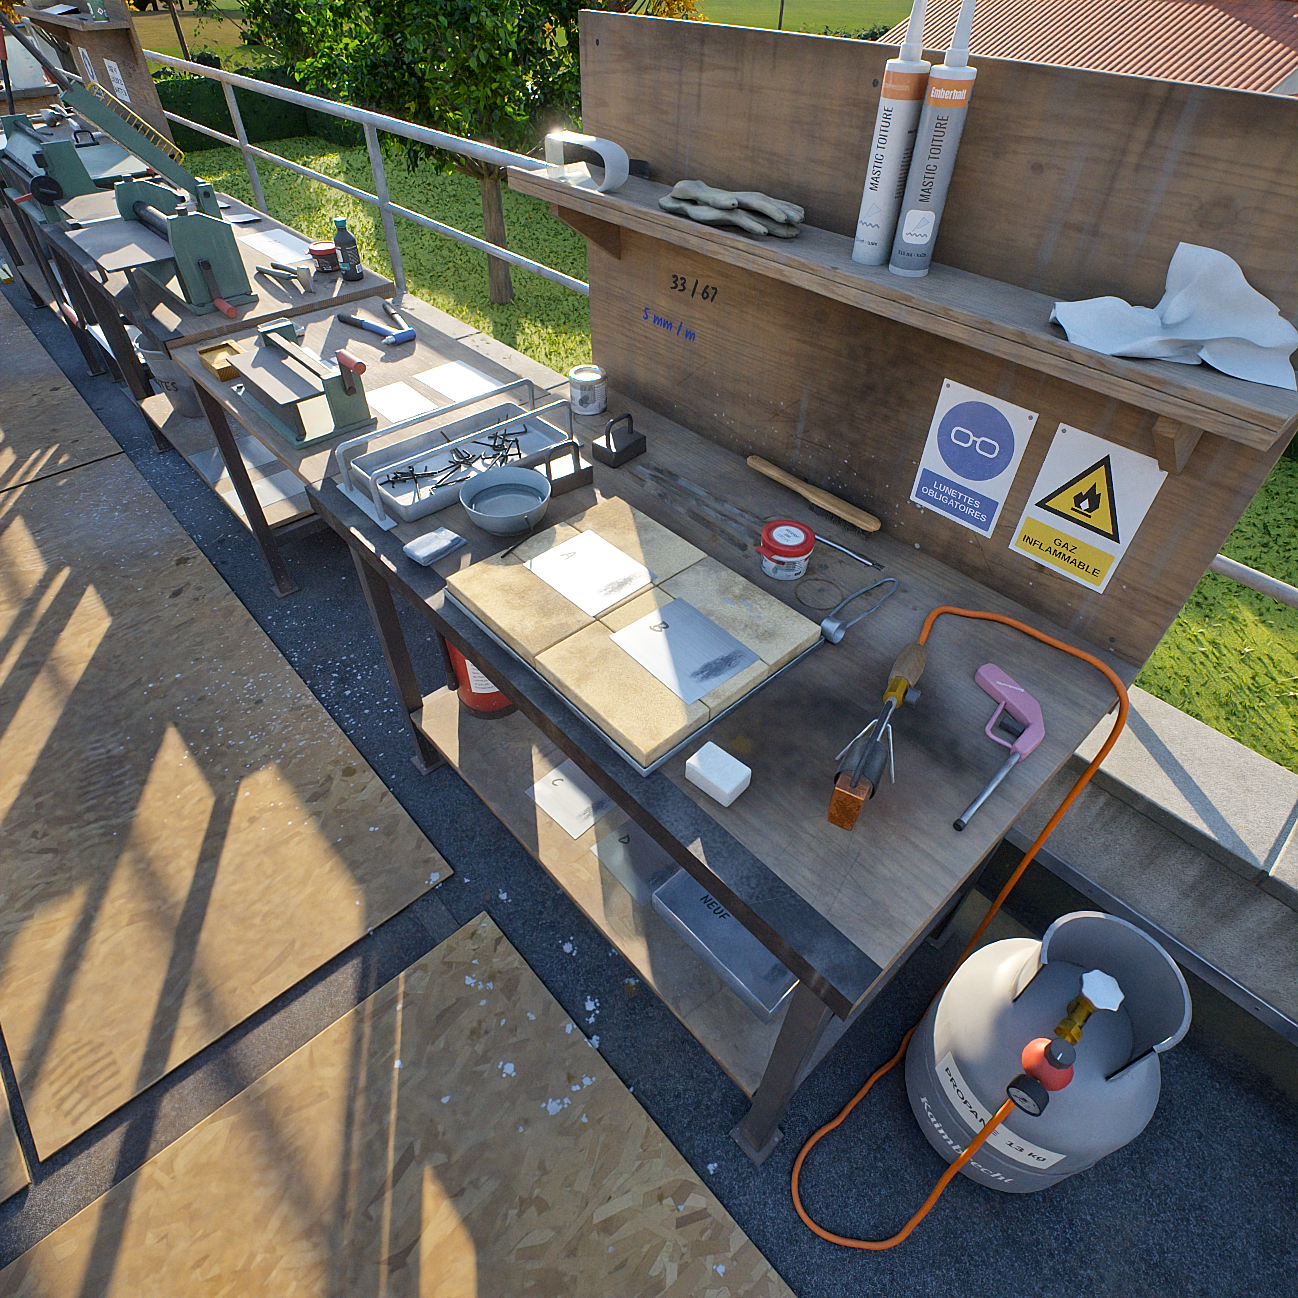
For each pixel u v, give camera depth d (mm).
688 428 1510
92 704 2003
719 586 1102
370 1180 1253
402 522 1266
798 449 1321
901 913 777
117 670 2094
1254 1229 1219
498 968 1515
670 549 1165
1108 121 784
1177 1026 931
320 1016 1451
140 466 2889
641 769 891
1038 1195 1255
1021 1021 1047
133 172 2615
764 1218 1230
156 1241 1185
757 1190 1258
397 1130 1306
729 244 1016
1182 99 731
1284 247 727
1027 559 1092
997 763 918
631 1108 1337
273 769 1859
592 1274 1168
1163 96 741
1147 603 991
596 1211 1227
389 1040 1413
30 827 1729
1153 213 792
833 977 729
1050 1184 1155
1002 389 1003
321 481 1354
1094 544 1006
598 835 1502
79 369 3509
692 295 1336
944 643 1071
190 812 1766
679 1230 1210
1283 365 757
